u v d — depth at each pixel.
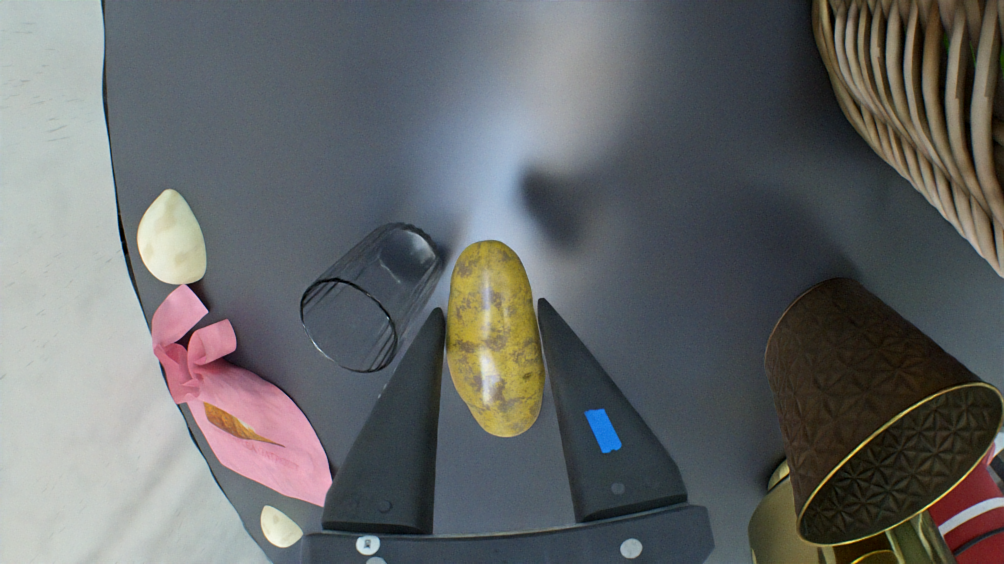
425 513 0.115
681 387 0.329
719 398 0.327
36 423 0.266
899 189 0.203
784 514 0.276
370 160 0.286
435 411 0.157
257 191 0.316
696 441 0.356
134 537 0.424
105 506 0.368
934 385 0.122
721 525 0.423
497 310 0.183
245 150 0.299
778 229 0.248
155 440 0.497
